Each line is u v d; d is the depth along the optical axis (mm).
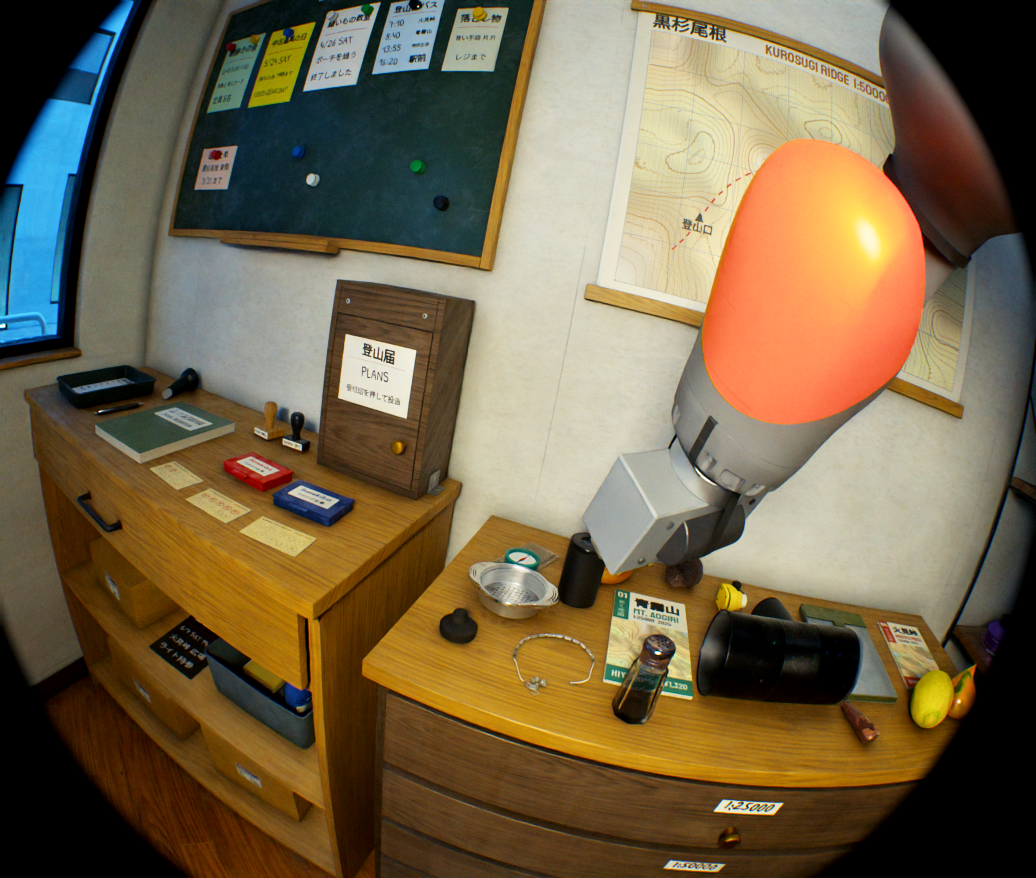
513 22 732
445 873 539
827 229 179
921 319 619
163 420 783
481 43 755
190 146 992
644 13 671
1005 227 131
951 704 369
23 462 759
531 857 478
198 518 558
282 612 505
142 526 582
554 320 821
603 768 420
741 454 261
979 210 142
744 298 229
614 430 821
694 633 618
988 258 540
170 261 1074
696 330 757
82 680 917
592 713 453
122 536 614
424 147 820
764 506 764
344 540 618
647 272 761
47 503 805
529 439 865
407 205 847
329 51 839
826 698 427
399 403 762
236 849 695
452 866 528
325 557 568
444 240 838
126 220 960
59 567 843
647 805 414
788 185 193
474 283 849
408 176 837
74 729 734
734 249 232
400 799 518
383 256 890
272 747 705
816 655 434
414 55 793
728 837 371
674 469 324
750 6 609
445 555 926
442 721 464
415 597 812
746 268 224
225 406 993
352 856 722
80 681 908
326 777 584
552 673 510
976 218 150
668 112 701
